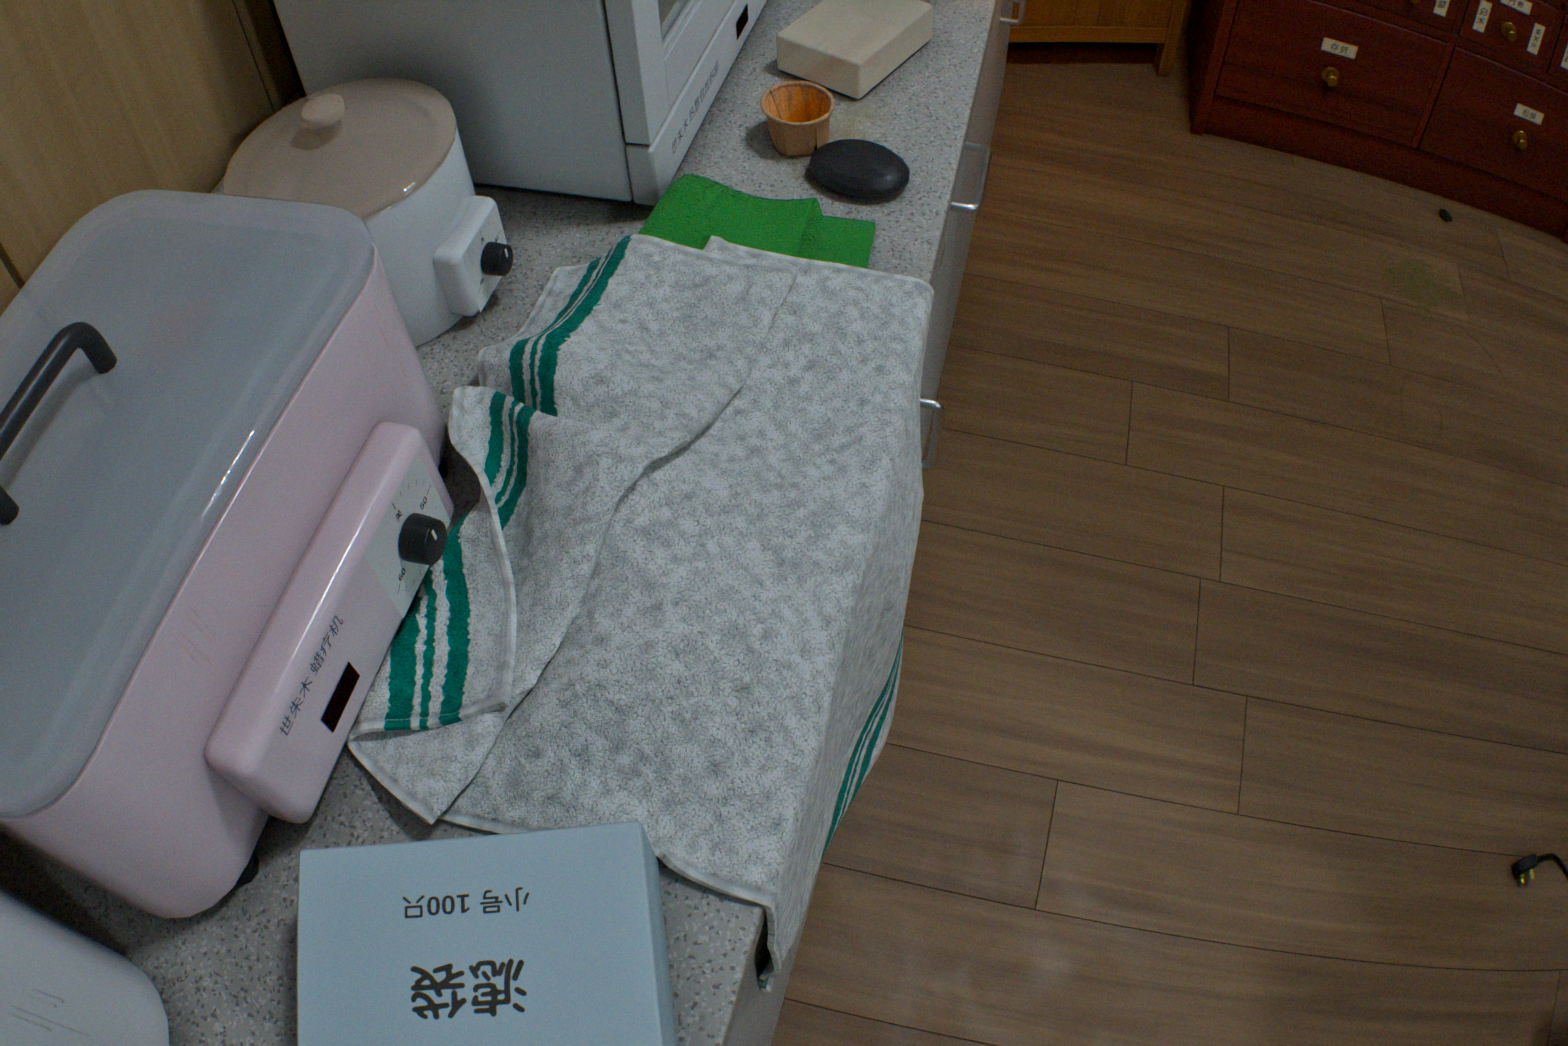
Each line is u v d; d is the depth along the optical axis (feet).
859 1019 4.012
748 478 2.168
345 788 1.905
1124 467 5.437
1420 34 5.706
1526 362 5.759
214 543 1.562
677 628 1.897
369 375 1.914
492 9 2.301
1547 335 5.888
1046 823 4.426
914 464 2.446
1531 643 4.693
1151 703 4.703
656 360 2.299
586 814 1.846
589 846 1.602
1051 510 5.311
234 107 2.638
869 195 2.697
